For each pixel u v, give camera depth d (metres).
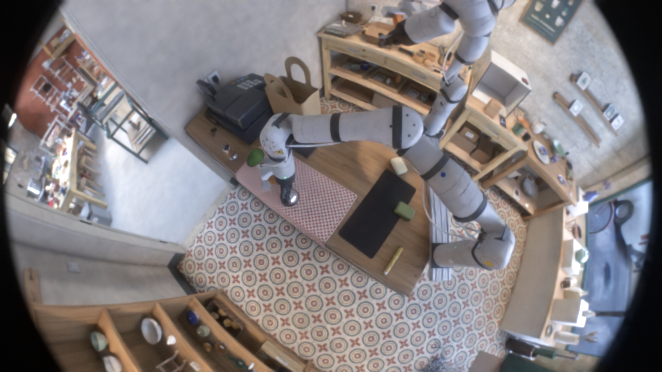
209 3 0.609
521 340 0.937
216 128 0.952
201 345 0.851
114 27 0.304
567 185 0.901
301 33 1.325
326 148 0.862
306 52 1.543
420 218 0.719
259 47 1.106
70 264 0.397
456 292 1.330
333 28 1.388
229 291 1.408
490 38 0.935
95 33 0.243
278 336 1.258
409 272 0.638
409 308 1.318
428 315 1.276
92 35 0.236
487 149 1.502
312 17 1.279
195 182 1.852
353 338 1.244
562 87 0.704
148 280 0.985
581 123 0.681
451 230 1.563
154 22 0.453
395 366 1.107
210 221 1.671
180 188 1.830
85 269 0.497
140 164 2.021
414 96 1.638
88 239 0.564
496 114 1.048
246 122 0.786
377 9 1.347
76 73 2.112
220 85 1.051
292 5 1.039
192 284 1.416
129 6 0.298
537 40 0.637
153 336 0.565
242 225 1.652
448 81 0.563
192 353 0.578
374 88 1.695
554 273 0.841
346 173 0.809
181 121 0.944
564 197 0.930
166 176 1.907
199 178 1.870
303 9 1.143
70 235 0.436
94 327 0.289
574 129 0.802
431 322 1.246
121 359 0.269
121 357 0.273
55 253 0.326
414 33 0.320
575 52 0.426
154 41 0.519
